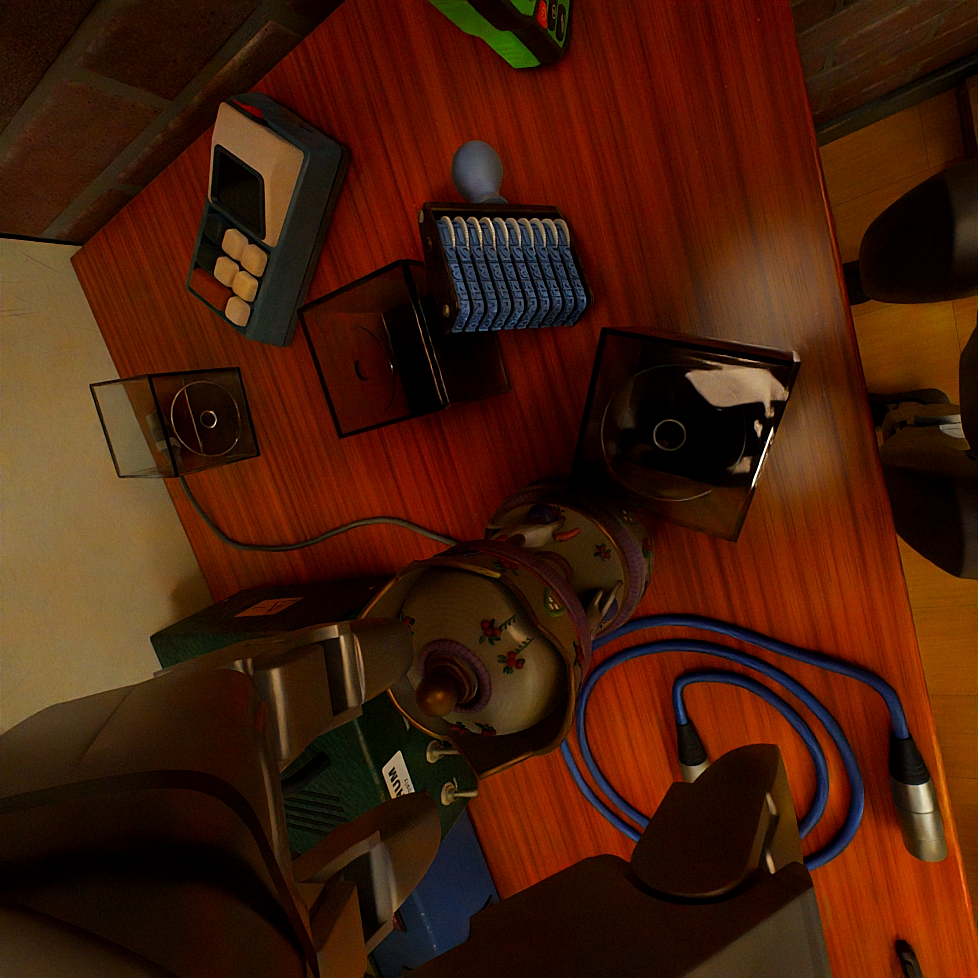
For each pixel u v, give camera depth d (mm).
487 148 275
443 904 423
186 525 545
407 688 239
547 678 199
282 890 52
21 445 467
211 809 54
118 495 525
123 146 420
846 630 292
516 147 297
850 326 253
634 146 272
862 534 275
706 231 268
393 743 378
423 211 265
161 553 548
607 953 56
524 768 430
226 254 379
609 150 277
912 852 294
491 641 194
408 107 318
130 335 498
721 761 98
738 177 256
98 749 60
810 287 256
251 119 319
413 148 324
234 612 444
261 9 338
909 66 741
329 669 149
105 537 509
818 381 265
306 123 339
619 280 293
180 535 567
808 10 526
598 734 387
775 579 301
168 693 77
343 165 341
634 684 362
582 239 295
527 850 456
